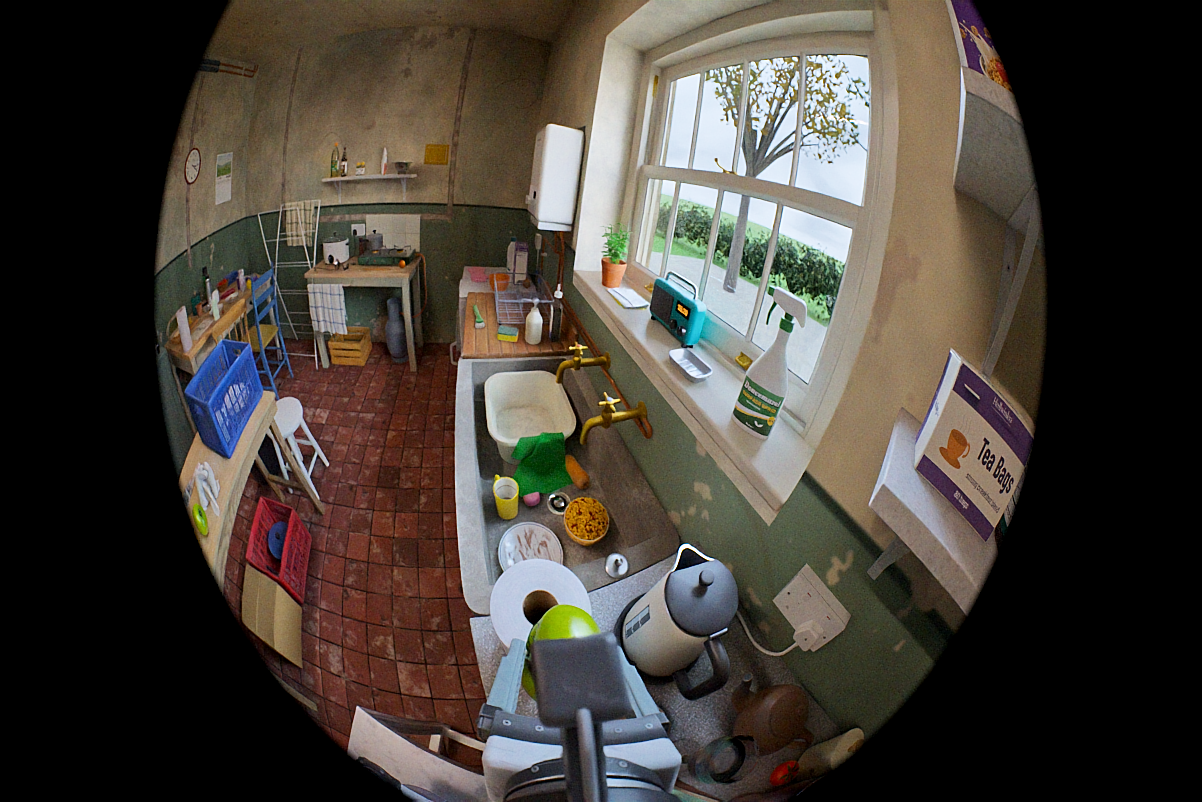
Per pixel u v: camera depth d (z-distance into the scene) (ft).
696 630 0.740
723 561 1.551
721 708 0.641
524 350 3.977
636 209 4.272
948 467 0.239
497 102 7.185
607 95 3.797
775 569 1.148
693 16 2.445
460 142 7.134
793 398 1.926
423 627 2.167
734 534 1.512
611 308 3.360
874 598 0.482
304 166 4.735
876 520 0.660
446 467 4.956
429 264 7.859
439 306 8.401
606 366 3.347
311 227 5.261
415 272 7.488
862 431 0.854
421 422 5.705
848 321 1.448
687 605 0.840
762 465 1.485
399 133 6.176
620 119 4.008
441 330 8.663
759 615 1.138
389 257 6.354
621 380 3.068
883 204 1.137
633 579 1.511
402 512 3.688
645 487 2.436
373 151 5.942
